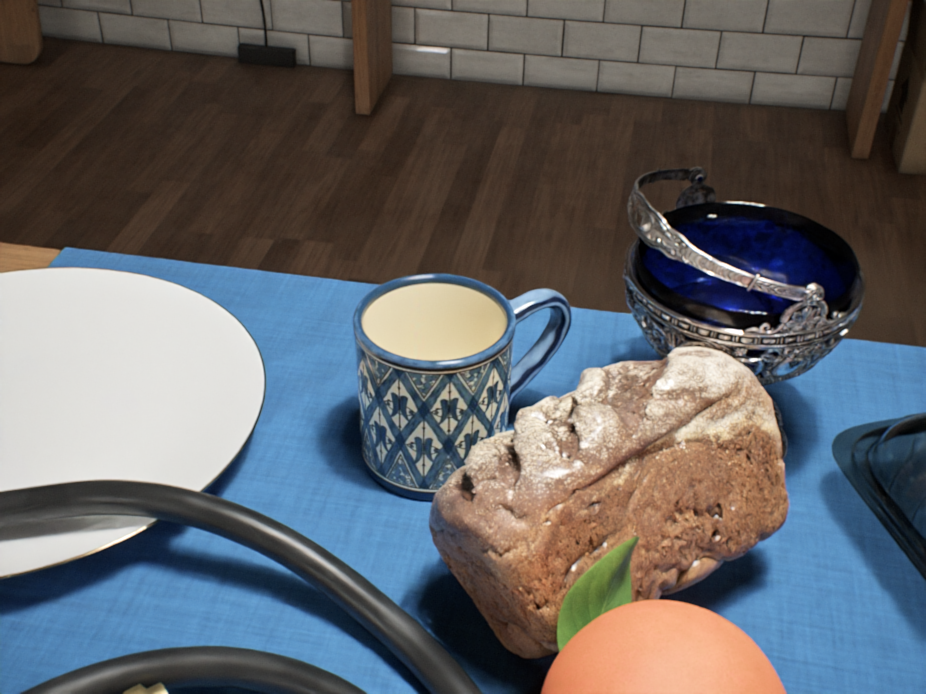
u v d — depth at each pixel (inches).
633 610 18.76
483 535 20.21
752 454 22.39
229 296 31.99
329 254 102.86
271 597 23.55
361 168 115.53
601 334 30.83
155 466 25.96
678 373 21.58
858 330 94.77
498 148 119.33
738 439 22.20
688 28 124.67
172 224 106.42
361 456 26.89
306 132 121.48
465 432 24.74
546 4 125.74
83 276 30.80
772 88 126.41
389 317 26.19
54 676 22.07
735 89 127.15
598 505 20.67
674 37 125.24
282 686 21.24
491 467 20.77
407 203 110.20
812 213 109.44
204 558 24.36
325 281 32.66
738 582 24.06
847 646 22.87
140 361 29.05
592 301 97.59
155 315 29.98
